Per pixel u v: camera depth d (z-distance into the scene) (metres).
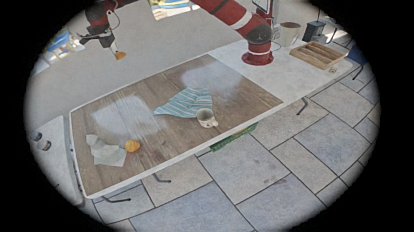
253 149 1.334
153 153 0.685
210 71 0.981
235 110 0.765
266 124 1.465
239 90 0.844
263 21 0.584
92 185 0.621
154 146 0.706
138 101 0.908
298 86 0.802
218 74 0.952
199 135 0.708
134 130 0.780
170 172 1.313
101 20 0.561
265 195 1.088
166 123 0.778
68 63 0.891
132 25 0.882
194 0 0.474
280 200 1.044
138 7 0.808
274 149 1.304
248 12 0.527
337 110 1.429
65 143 0.802
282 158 1.244
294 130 1.381
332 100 1.510
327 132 1.312
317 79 0.813
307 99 1.569
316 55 0.894
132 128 0.790
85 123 0.865
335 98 1.519
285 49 1.025
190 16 1.022
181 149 0.678
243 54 1.032
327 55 0.893
